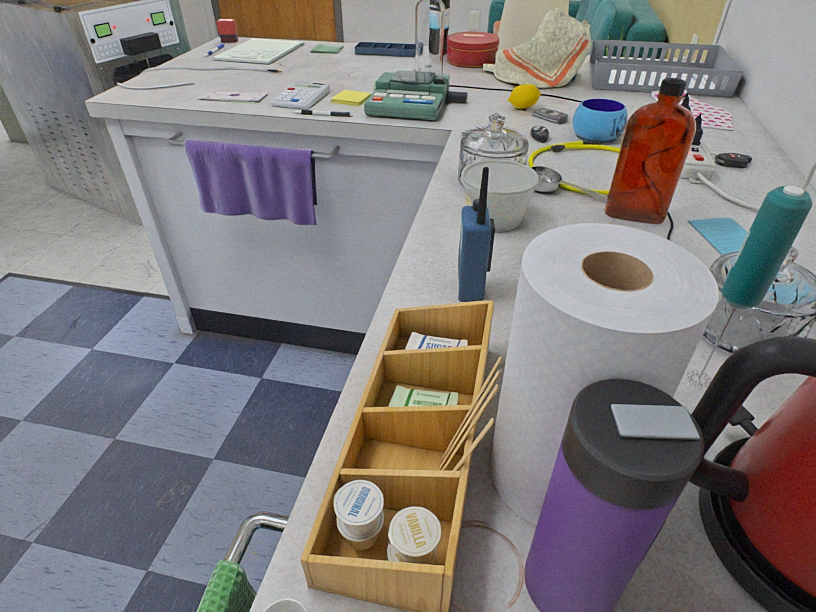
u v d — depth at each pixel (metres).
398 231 1.408
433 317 0.603
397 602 0.397
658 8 2.392
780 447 0.387
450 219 0.861
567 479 0.309
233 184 1.321
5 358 1.735
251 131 1.296
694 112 1.235
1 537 1.265
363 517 0.396
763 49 1.230
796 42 1.079
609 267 0.376
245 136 1.308
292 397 1.601
